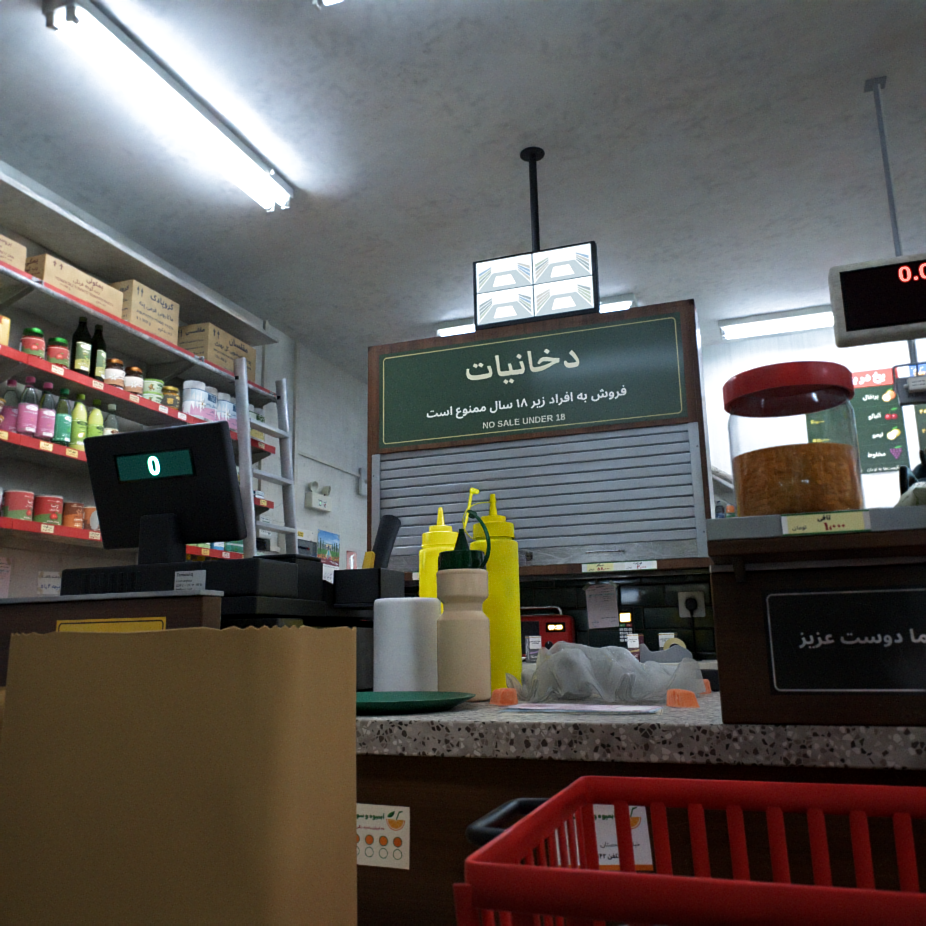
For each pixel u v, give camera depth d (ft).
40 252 11.568
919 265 2.998
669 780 2.030
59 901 1.646
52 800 1.697
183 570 3.764
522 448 9.578
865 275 3.054
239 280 14.963
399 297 15.833
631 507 9.029
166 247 13.678
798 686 2.251
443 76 9.679
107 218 12.721
